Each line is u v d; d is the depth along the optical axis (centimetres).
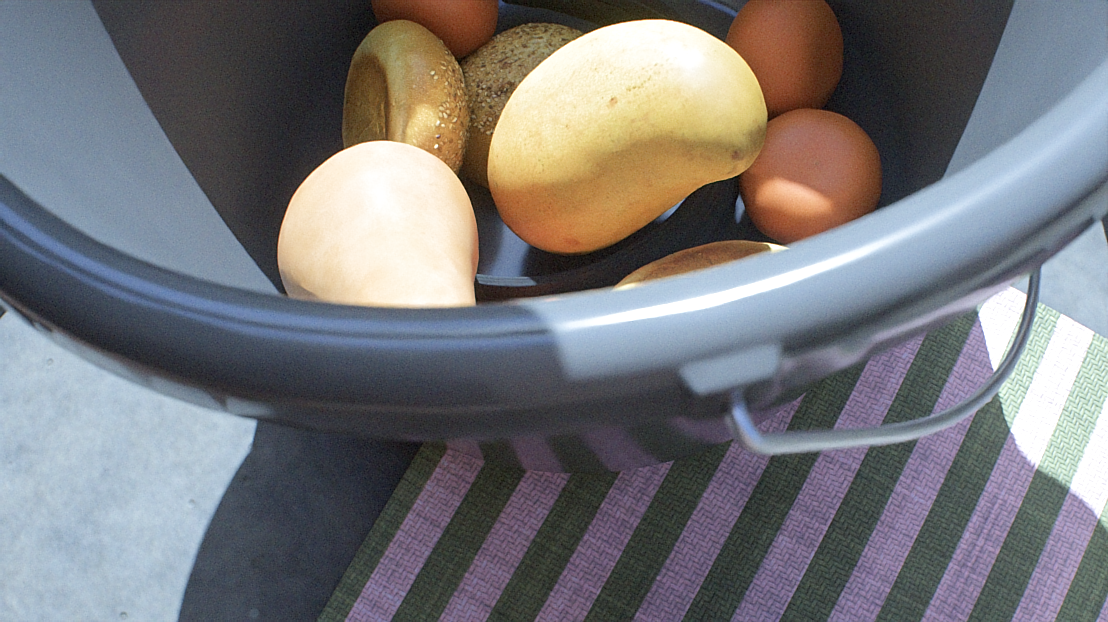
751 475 41.3
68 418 42.2
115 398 42.4
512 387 16.5
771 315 16.6
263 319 16.7
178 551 40.5
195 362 16.7
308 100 43.6
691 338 16.5
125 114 30.6
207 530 40.8
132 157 30.1
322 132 44.4
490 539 40.5
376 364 16.5
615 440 31.6
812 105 41.8
